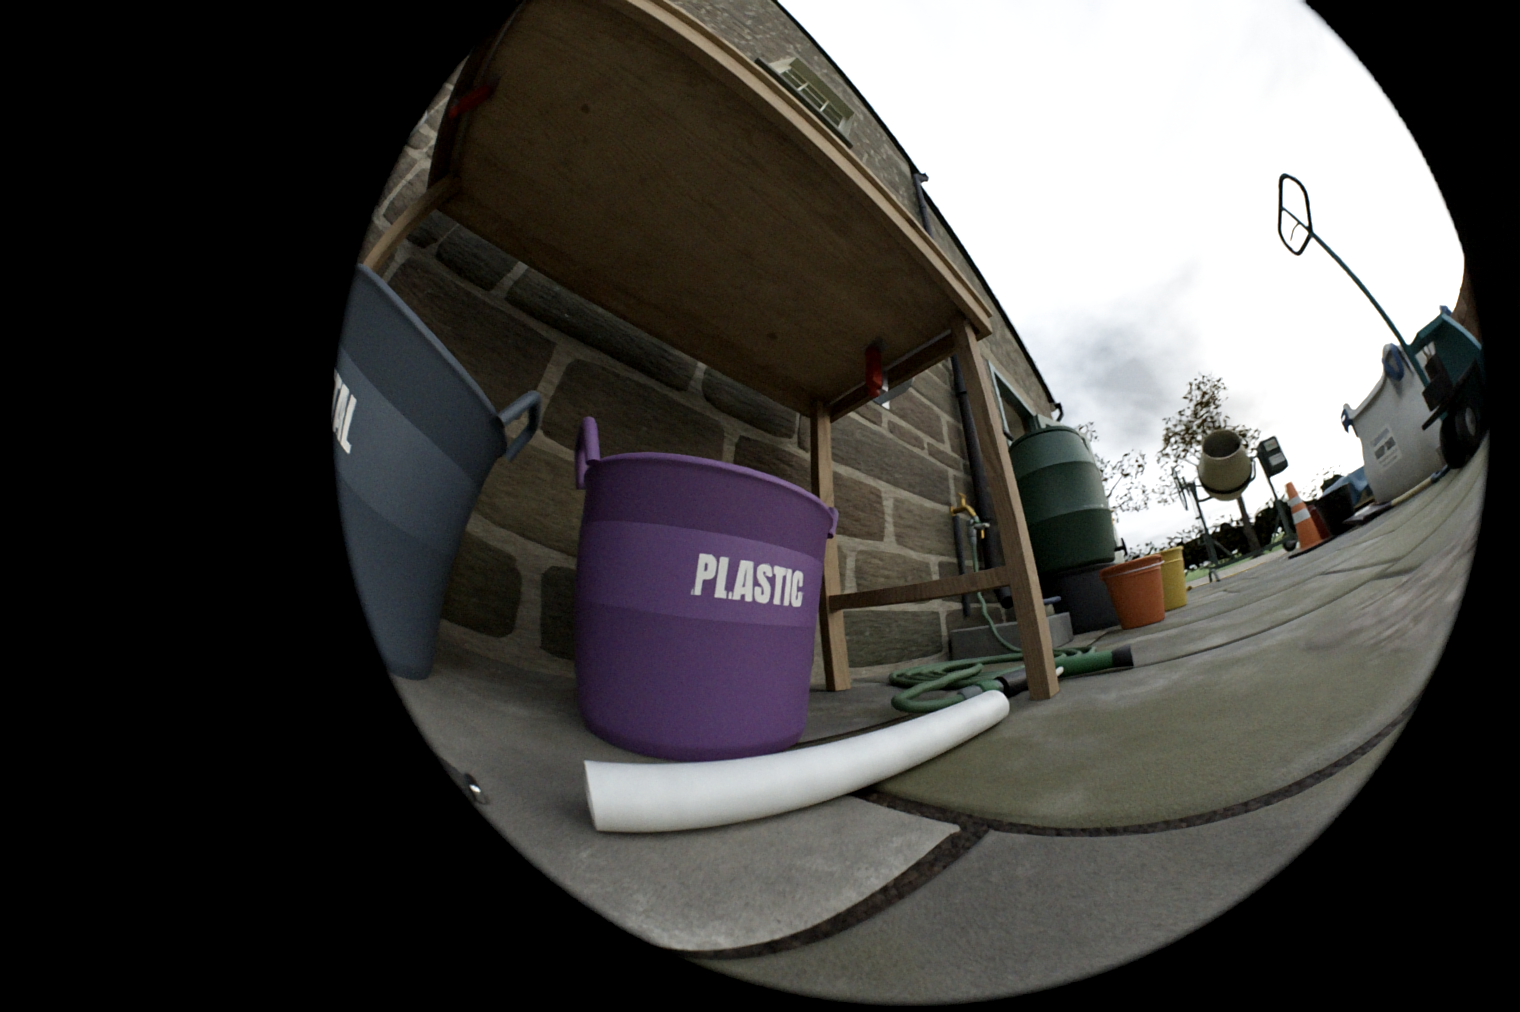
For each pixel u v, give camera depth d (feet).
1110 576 3.691
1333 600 0.929
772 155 1.448
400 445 0.297
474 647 0.733
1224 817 0.205
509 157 0.912
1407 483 2.244
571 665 1.146
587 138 1.072
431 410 0.404
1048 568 5.147
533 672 0.923
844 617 2.801
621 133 1.129
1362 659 0.321
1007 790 0.537
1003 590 4.338
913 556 3.900
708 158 1.388
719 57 0.904
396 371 0.276
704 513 0.931
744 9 6.755
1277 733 0.327
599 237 1.581
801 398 3.059
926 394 5.714
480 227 1.039
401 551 0.261
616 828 0.216
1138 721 0.741
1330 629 0.639
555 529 1.376
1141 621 3.302
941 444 5.505
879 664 2.858
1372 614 0.479
